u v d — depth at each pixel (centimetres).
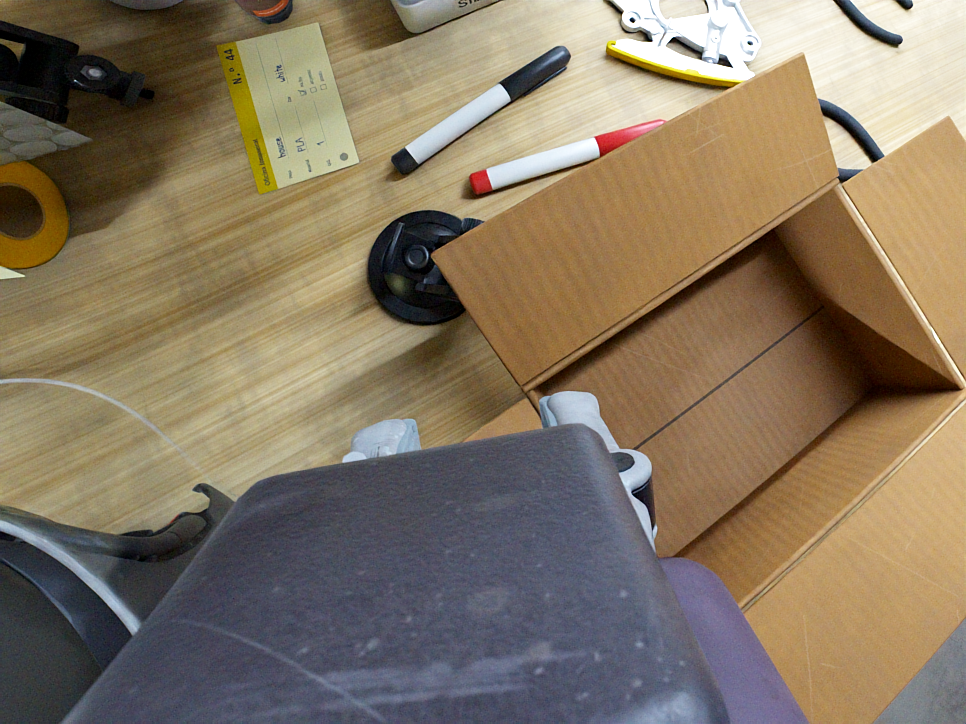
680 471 36.6
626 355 37.1
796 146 30.6
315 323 31.7
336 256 32.8
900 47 50.5
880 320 36.9
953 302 33.0
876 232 33.2
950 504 29.1
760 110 28.8
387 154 35.0
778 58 46.0
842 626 25.7
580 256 25.3
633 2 42.4
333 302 32.3
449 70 37.4
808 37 47.4
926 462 30.5
